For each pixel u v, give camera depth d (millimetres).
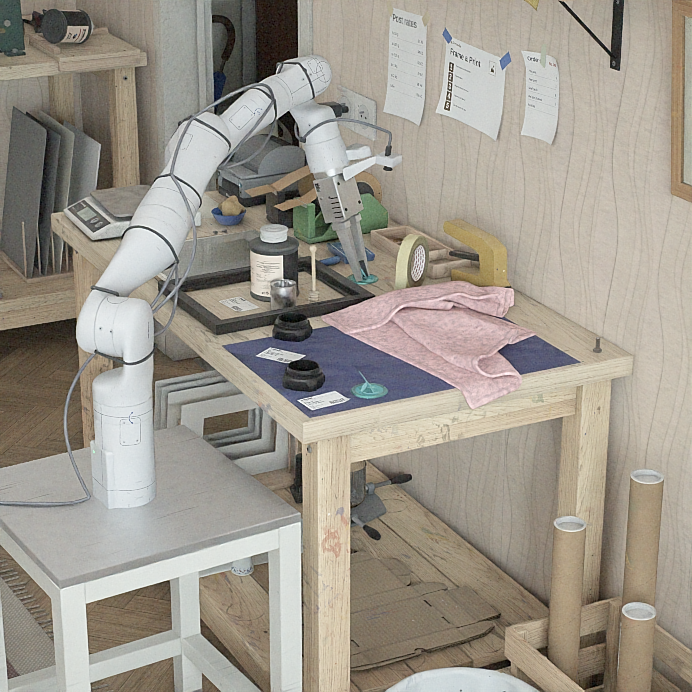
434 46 3362
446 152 3389
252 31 5486
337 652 2877
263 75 5535
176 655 3159
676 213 2771
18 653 3483
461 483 3558
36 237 4957
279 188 3552
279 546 2742
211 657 3090
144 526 2698
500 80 3169
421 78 3423
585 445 2977
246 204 3695
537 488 3294
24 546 2647
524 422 2922
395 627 3178
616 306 2962
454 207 3396
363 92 3656
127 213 3505
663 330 2854
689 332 2793
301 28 3841
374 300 3098
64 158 4865
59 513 2738
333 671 2886
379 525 3574
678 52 2639
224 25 5159
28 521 2713
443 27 3320
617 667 3045
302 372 2777
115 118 4734
